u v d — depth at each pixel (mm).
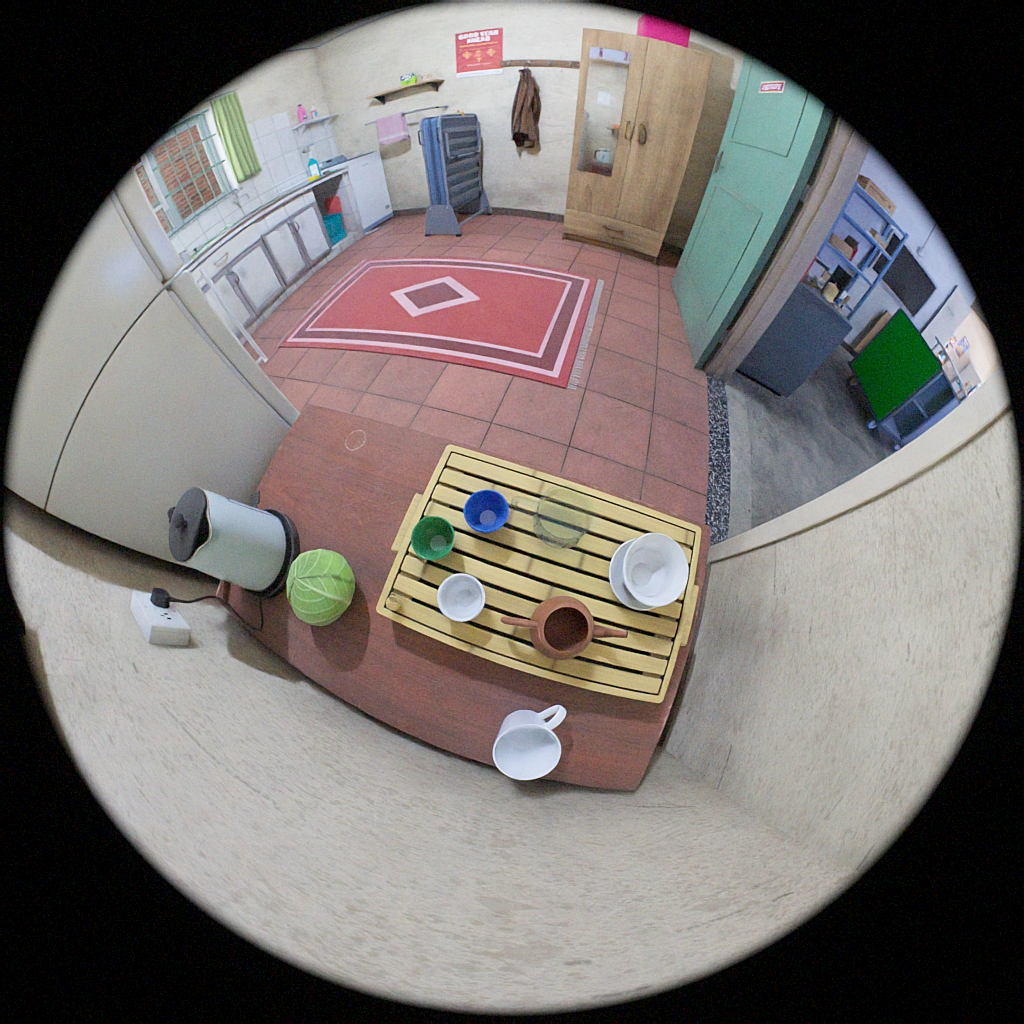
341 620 447
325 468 543
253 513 398
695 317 1216
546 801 328
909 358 621
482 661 432
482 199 1809
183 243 655
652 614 447
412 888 105
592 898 117
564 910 100
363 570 477
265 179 876
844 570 327
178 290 230
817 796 142
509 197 1776
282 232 1156
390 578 418
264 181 884
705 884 101
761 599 560
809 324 773
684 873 134
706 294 1073
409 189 1773
